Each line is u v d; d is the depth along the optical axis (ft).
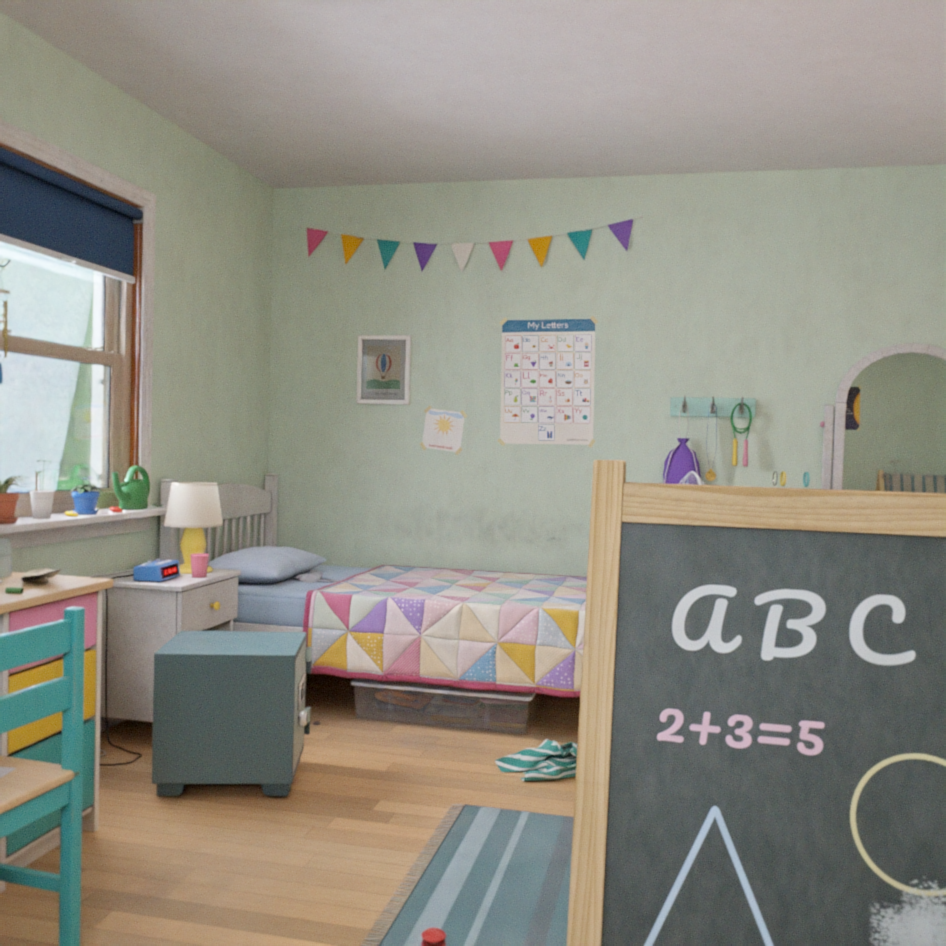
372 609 12.020
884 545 3.639
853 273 13.796
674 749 3.642
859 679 3.556
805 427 13.999
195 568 11.338
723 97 11.191
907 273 13.631
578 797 3.661
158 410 12.568
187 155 13.063
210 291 13.828
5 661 5.772
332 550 15.736
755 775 3.561
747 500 3.769
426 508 15.350
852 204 13.775
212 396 13.998
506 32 9.604
